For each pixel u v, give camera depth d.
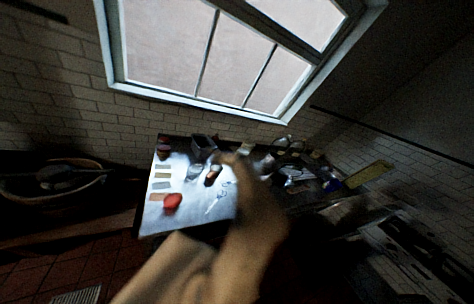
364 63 0.950
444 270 0.924
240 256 0.201
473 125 0.935
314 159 1.591
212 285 0.244
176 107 0.823
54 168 0.610
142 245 1.036
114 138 0.868
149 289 0.325
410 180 1.141
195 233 1.065
